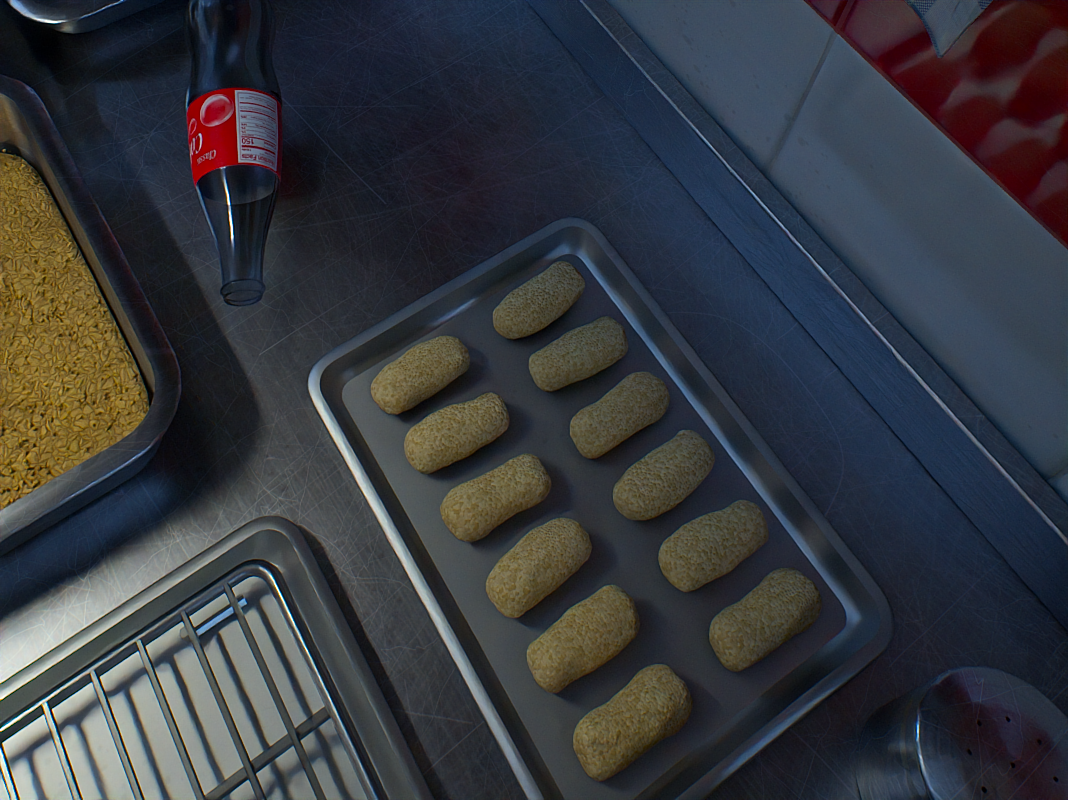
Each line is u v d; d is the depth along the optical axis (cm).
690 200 75.7
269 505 64.6
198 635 60.4
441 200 75.3
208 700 59.4
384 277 72.2
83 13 78.2
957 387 63.0
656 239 74.1
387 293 71.6
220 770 57.9
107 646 60.3
